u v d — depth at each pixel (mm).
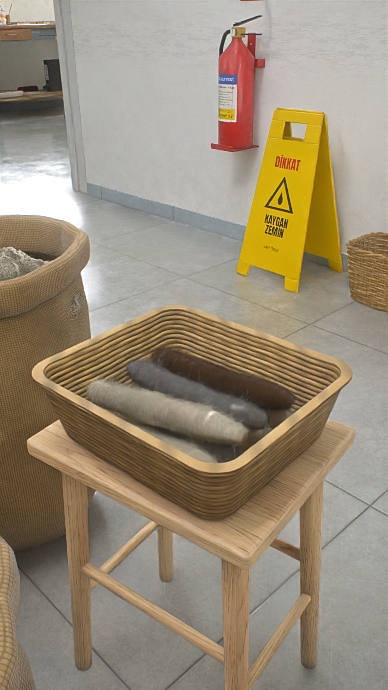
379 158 2167
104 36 2997
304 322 2025
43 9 6794
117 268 2486
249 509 634
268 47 2344
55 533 1148
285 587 1083
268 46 2342
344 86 2171
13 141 5153
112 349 796
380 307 2091
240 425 657
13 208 3304
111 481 676
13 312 898
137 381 758
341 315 2069
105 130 3239
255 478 618
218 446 669
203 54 2586
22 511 1043
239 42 2318
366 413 1556
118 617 1033
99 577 826
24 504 1038
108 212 3213
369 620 1022
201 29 2549
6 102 6853
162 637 999
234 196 2730
